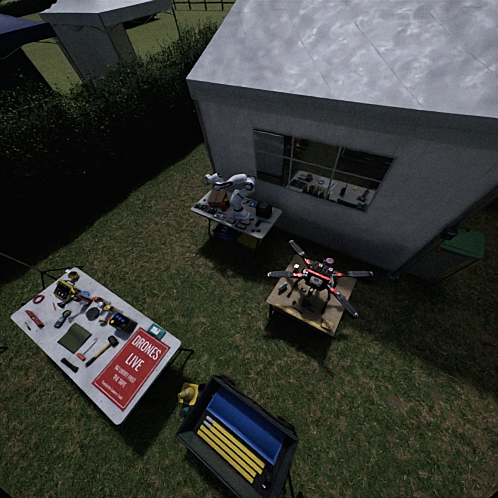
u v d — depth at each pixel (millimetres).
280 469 1834
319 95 1812
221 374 2518
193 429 2048
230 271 3334
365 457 2047
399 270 2931
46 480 2114
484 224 3527
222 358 2618
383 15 1897
